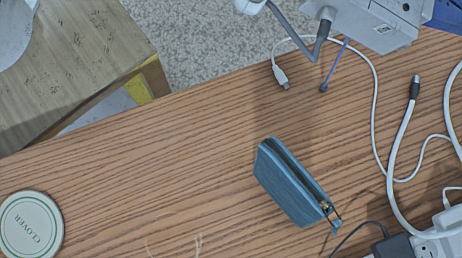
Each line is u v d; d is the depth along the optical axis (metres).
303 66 0.746
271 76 0.742
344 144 0.722
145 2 1.547
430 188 0.708
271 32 1.526
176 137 0.724
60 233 0.687
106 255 0.689
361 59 0.748
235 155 0.718
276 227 0.698
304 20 1.534
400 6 0.410
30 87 0.809
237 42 1.519
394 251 0.626
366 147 0.721
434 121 0.728
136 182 0.710
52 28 0.830
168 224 0.698
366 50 0.751
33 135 0.792
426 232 0.667
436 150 0.719
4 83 0.810
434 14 0.440
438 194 0.706
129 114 0.731
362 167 0.715
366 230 0.696
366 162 0.716
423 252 0.657
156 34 1.525
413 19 0.413
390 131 0.725
